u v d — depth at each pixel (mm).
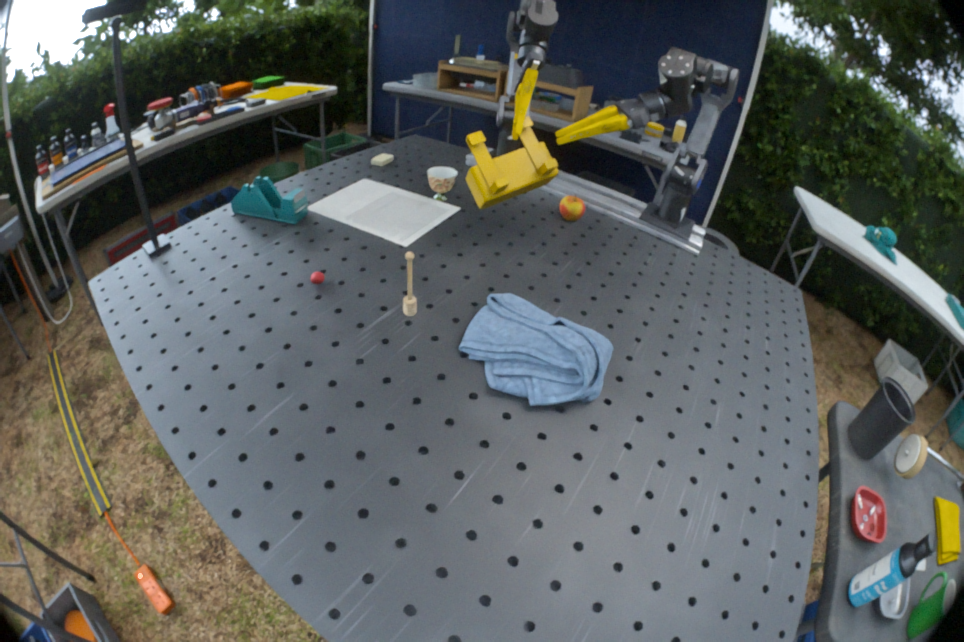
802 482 423
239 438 421
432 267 725
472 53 2573
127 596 631
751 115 1992
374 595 314
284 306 607
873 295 1908
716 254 911
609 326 659
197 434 411
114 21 358
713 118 779
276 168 2301
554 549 369
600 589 334
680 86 523
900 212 1533
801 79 1616
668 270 813
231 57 2221
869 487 394
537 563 356
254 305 601
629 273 783
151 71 1768
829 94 1558
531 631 304
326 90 1995
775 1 5374
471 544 368
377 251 748
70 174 994
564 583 340
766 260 2418
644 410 521
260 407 460
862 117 1413
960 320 966
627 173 2481
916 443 347
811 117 1727
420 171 1071
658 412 519
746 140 2103
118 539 765
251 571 846
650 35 1880
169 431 404
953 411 1279
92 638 431
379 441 451
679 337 647
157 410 422
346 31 2911
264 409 459
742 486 426
